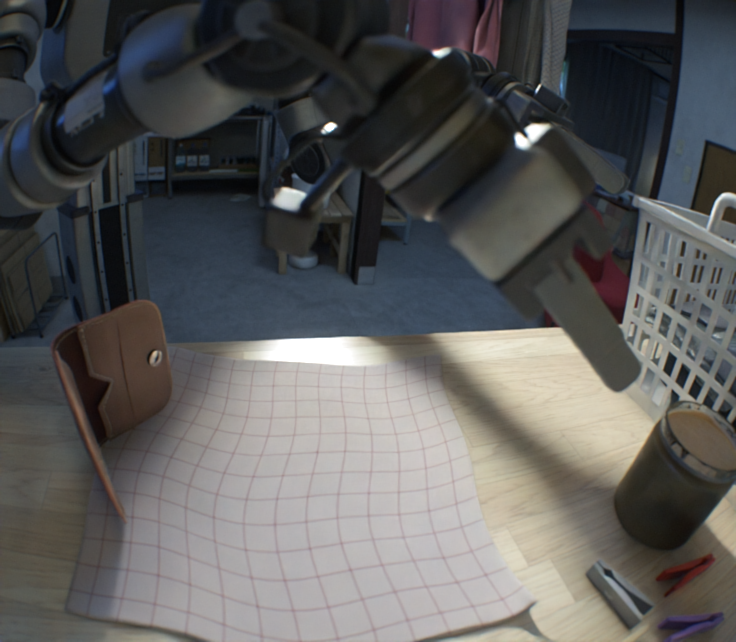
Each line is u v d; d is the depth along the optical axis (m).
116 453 0.301
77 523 0.235
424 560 0.263
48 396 0.338
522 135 0.181
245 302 2.333
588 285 0.195
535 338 0.557
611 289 1.943
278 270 2.749
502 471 0.346
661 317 0.399
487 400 0.431
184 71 0.140
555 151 0.169
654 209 0.374
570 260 0.189
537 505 0.314
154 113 0.166
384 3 0.162
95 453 0.206
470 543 0.279
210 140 4.281
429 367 0.469
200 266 2.684
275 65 0.140
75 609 0.176
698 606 0.210
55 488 0.254
